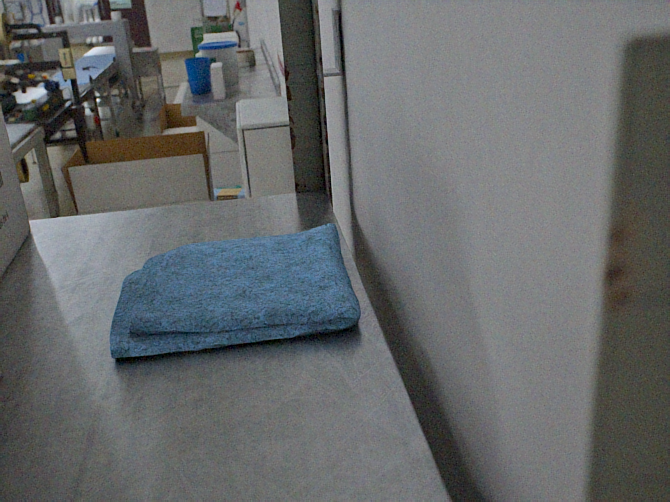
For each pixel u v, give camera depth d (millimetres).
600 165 202
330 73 691
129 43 9032
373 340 464
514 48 255
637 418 94
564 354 242
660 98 78
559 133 226
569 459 248
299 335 473
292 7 694
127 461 367
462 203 342
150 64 9455
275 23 1860
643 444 96
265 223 680
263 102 1653
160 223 700
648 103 78
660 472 98
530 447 286
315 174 759
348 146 723
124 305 517
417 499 328
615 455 96
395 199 508
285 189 1513
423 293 451
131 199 2136
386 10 466
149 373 445
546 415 264
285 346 464
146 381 436
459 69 323
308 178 759
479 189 314
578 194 217
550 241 243
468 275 346
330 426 383
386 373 427
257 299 493
